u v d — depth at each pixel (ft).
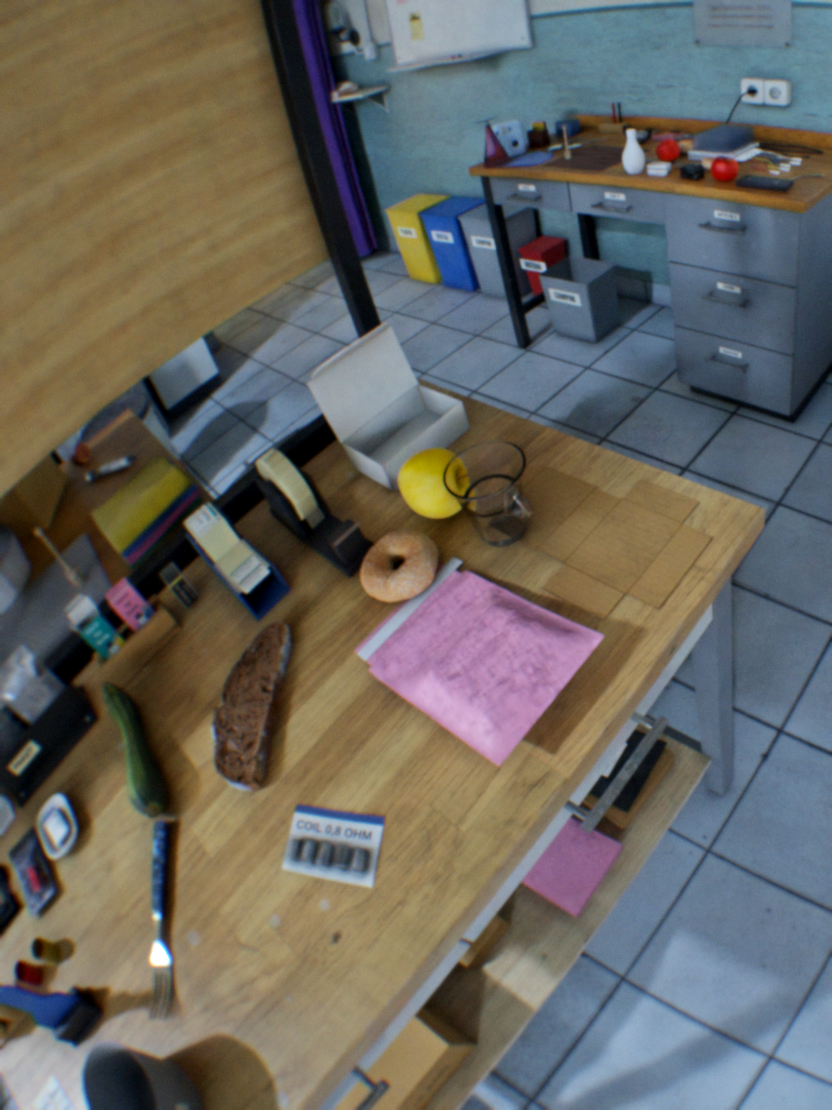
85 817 1.252
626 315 8.510
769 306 5.650
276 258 2.273
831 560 5.292
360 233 10.236
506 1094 2.421
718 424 6.685
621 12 6.098
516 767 1.522
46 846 1.107
